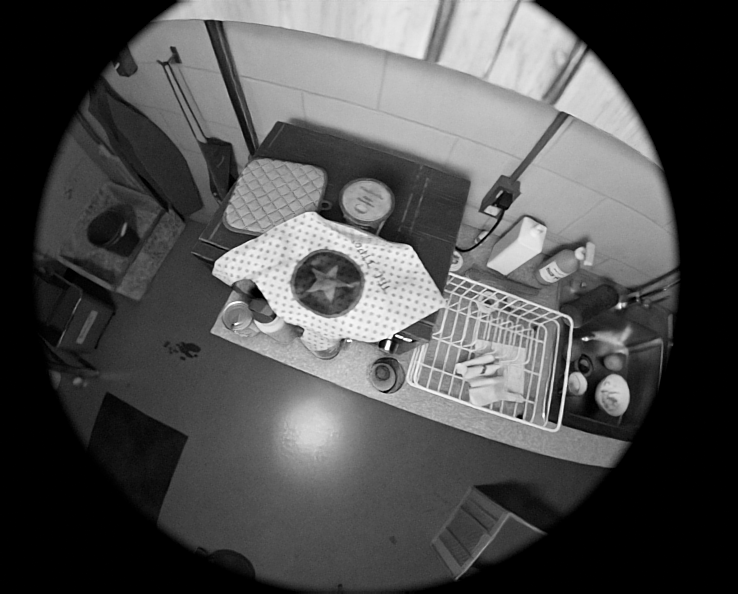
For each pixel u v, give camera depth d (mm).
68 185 1441
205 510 1291
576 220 730
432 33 176
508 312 800
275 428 1472
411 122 662
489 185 748
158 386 1504
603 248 775
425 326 506
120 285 1471
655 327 829
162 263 1771
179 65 710
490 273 868
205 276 1757
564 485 1406
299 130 656
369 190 475
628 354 959
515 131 581
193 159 1160
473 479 1422
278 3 221
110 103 859
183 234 1853
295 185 584
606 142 508
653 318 841
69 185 1448
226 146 940
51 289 1289
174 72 739
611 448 686
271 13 231
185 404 1482
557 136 549
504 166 675
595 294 785
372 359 757
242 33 577
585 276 881
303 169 600
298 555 1243
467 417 715
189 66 705
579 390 846
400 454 1458
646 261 735
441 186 618
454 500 1380
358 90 632
